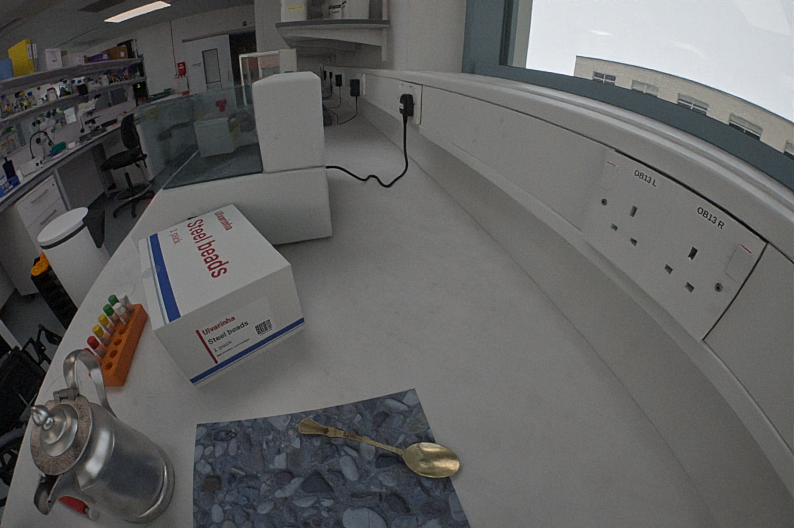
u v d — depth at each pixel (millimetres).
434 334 356
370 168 817
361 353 331
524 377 303
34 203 1193
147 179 2998
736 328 123
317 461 227
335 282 429
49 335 835
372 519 188
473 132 434
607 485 192
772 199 109
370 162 860
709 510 131
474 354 331
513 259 484
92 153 2514
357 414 268
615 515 166
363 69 1084
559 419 258
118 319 311
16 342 902
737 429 133
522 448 237
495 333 356
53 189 1400
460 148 484
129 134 2189
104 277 409
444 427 259
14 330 1109
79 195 2318
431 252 495
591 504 181
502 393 288
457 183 640
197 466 205
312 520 183
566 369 307
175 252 311
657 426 227
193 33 4699
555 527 171
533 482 209
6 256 1099
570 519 174
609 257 229
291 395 282
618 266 220
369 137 1110
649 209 183
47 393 212
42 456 89
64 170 2030
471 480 216
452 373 310
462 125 461
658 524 144
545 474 213
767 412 87
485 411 272
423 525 184
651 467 195
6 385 419
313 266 458
